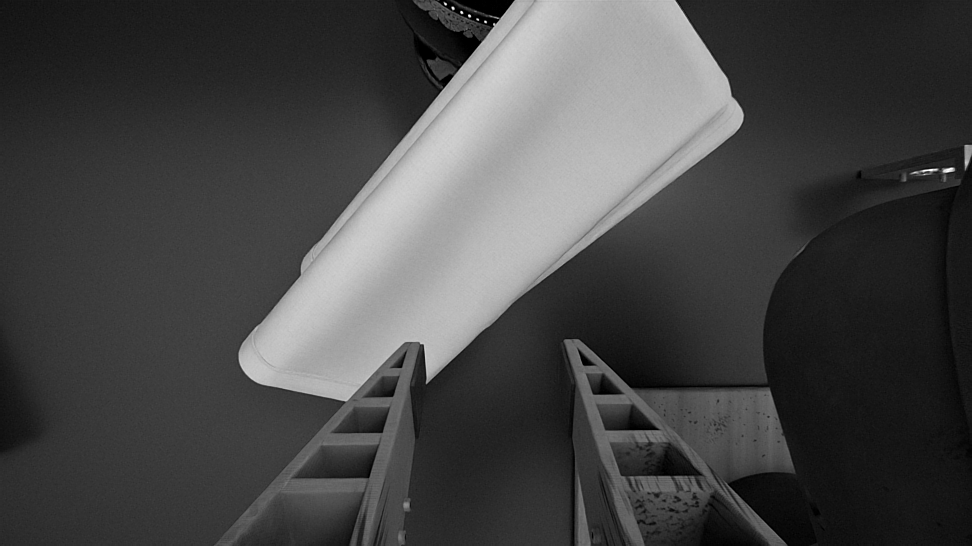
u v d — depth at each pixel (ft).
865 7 1.242
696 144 0.821
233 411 1.078
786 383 0.565
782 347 0.573
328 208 1.106
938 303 0.438
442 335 0.869
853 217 0.579
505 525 1.131
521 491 1.136
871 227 0.532
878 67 1.243
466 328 0.870
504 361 1.138
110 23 1.068
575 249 0.919
